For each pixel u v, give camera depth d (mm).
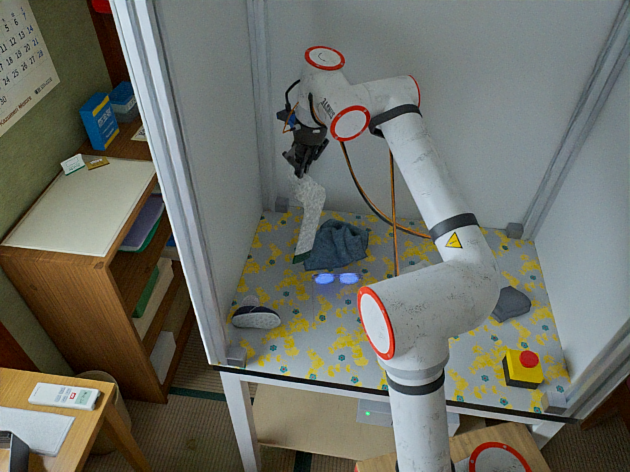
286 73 1210
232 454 1793
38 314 1549
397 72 1162
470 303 694
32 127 1468
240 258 1289
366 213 1506
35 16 1431
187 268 872
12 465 1007
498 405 1057
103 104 1653
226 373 1166
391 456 1082
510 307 1218
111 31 1827
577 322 1101
